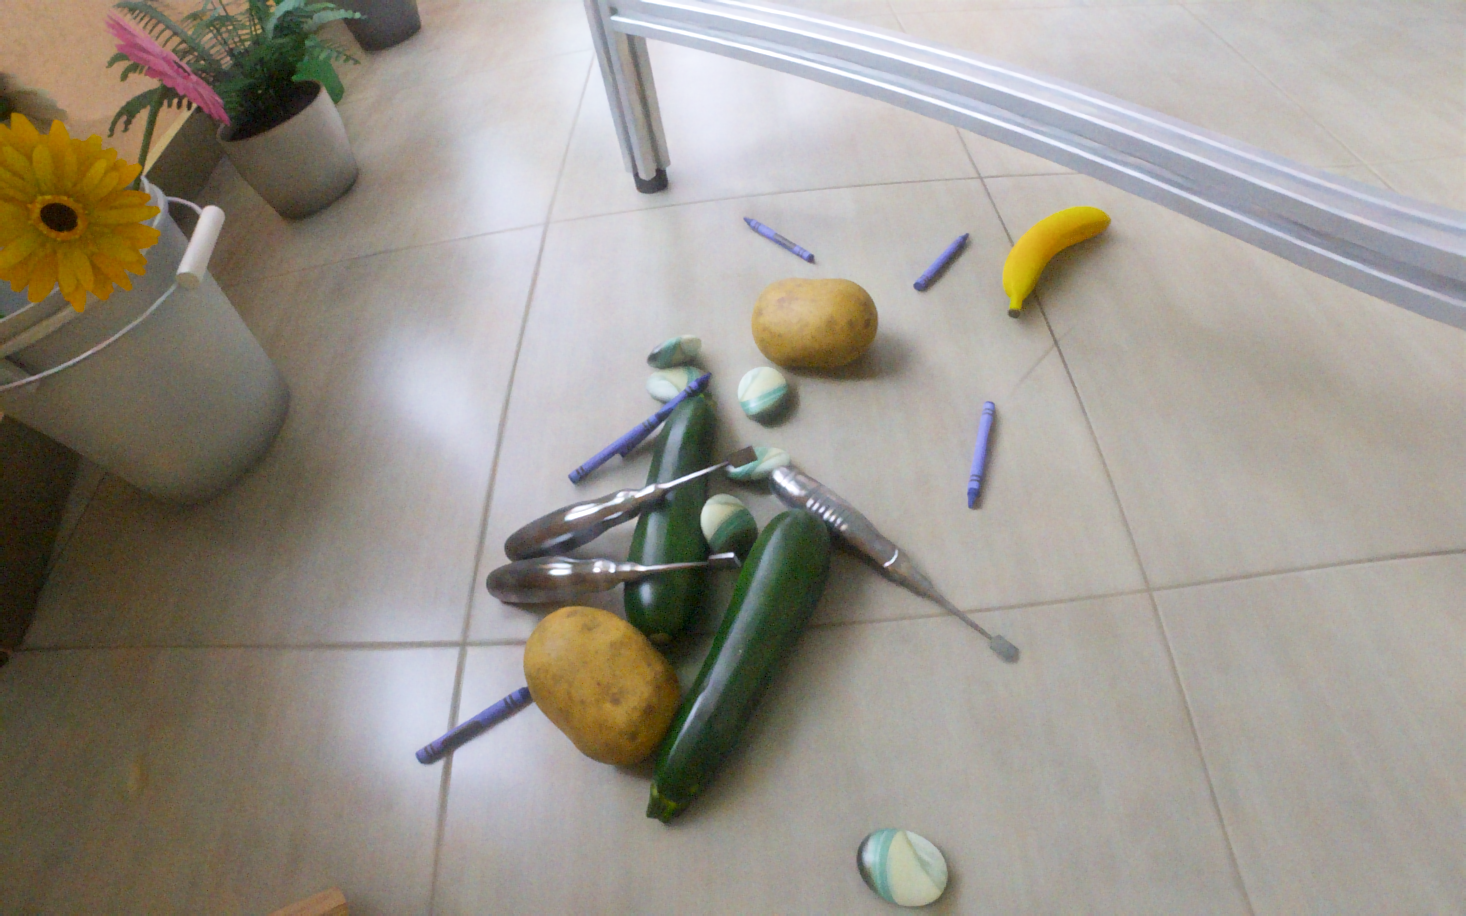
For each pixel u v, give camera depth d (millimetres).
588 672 361
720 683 369
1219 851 319
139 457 476
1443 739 332
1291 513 422
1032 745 367
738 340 571
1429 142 641
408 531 501
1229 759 344
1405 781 323
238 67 708
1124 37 835
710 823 366
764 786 374
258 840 378
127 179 330
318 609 471
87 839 387
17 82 451
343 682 436
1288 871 308
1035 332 541
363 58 1109
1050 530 442
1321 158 644
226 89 598
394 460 543
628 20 535
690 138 766
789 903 337
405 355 614
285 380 620
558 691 362
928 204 649
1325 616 380
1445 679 349
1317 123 682
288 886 361
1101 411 490
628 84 602
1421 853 305
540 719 410
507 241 694
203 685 444
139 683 449
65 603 500
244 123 760
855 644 416
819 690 402
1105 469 462
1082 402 497
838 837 354
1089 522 441
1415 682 350
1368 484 426
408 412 571
